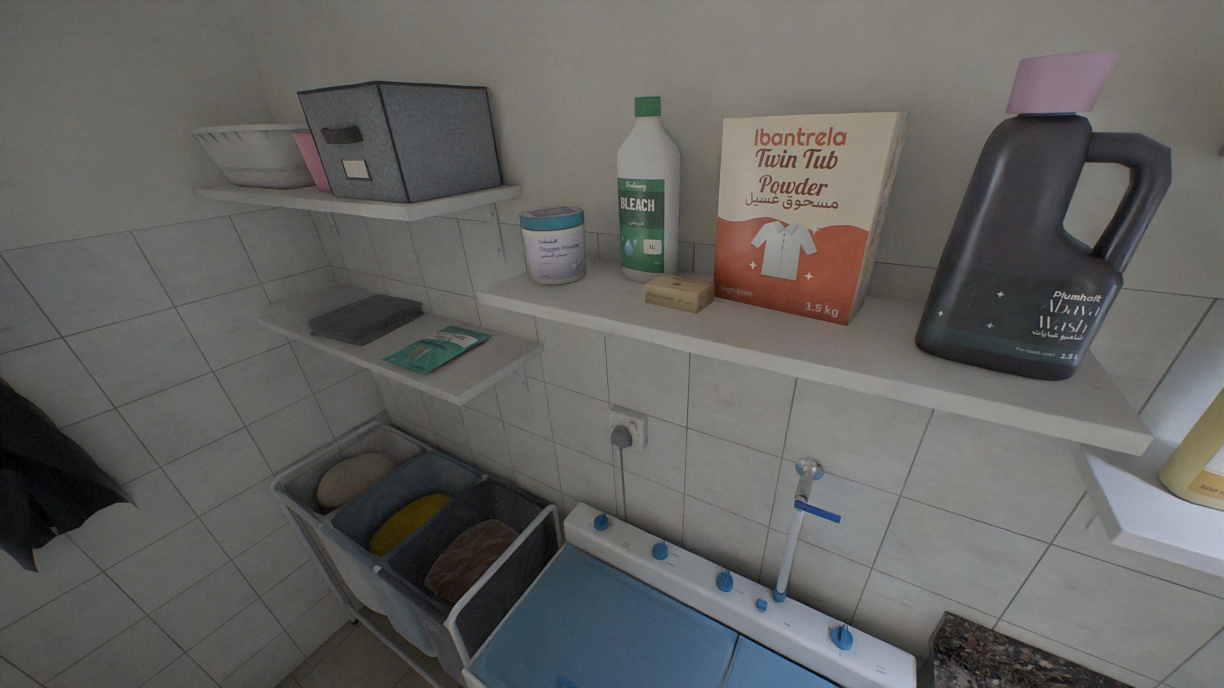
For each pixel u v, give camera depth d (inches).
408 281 47.77
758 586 36.76
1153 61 15.83
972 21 17.73
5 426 34.32
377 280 51.08
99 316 39.46
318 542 62.12
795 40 21.01
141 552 45.53
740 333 20.58
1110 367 20.29
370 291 50.69
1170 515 16.56
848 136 17.70
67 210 36.59
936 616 31.45
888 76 19.84
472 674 34.43
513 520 54.32
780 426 31.18
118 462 42.59
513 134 31.96
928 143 20.15
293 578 60.10
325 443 59.96
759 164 20.36
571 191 31.54
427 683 60.89
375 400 65.07
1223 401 15.87
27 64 33.36
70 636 42.20
